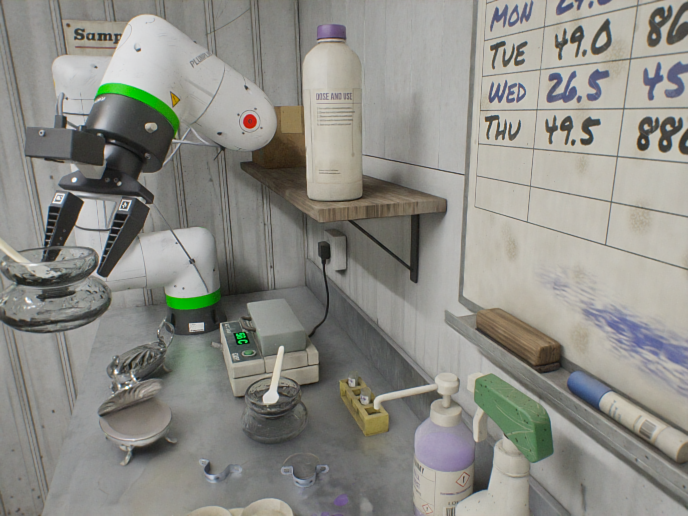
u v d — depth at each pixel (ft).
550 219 1.739
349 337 4.037
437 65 2.422
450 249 2.491
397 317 3.205
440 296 2.640
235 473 2.535
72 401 4.850
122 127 1.964
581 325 1.656
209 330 4.177
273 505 2.275
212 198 4.794
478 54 2.024
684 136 1.259
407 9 2.647
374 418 2.786
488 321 1.933
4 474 4.838
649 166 1.359
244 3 4.445
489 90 1.982
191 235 4.048
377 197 2.526
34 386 4.715
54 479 2.515
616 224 1.481
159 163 2.119
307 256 5.247
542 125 1.726
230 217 4.897
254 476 2.512
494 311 1.987
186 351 3.847
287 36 4.633
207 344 3.958
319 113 2.308
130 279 3.837
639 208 1.402
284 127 3.852
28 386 4.698
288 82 4.743
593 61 1.496
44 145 1.775
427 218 2.682
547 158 1.720
